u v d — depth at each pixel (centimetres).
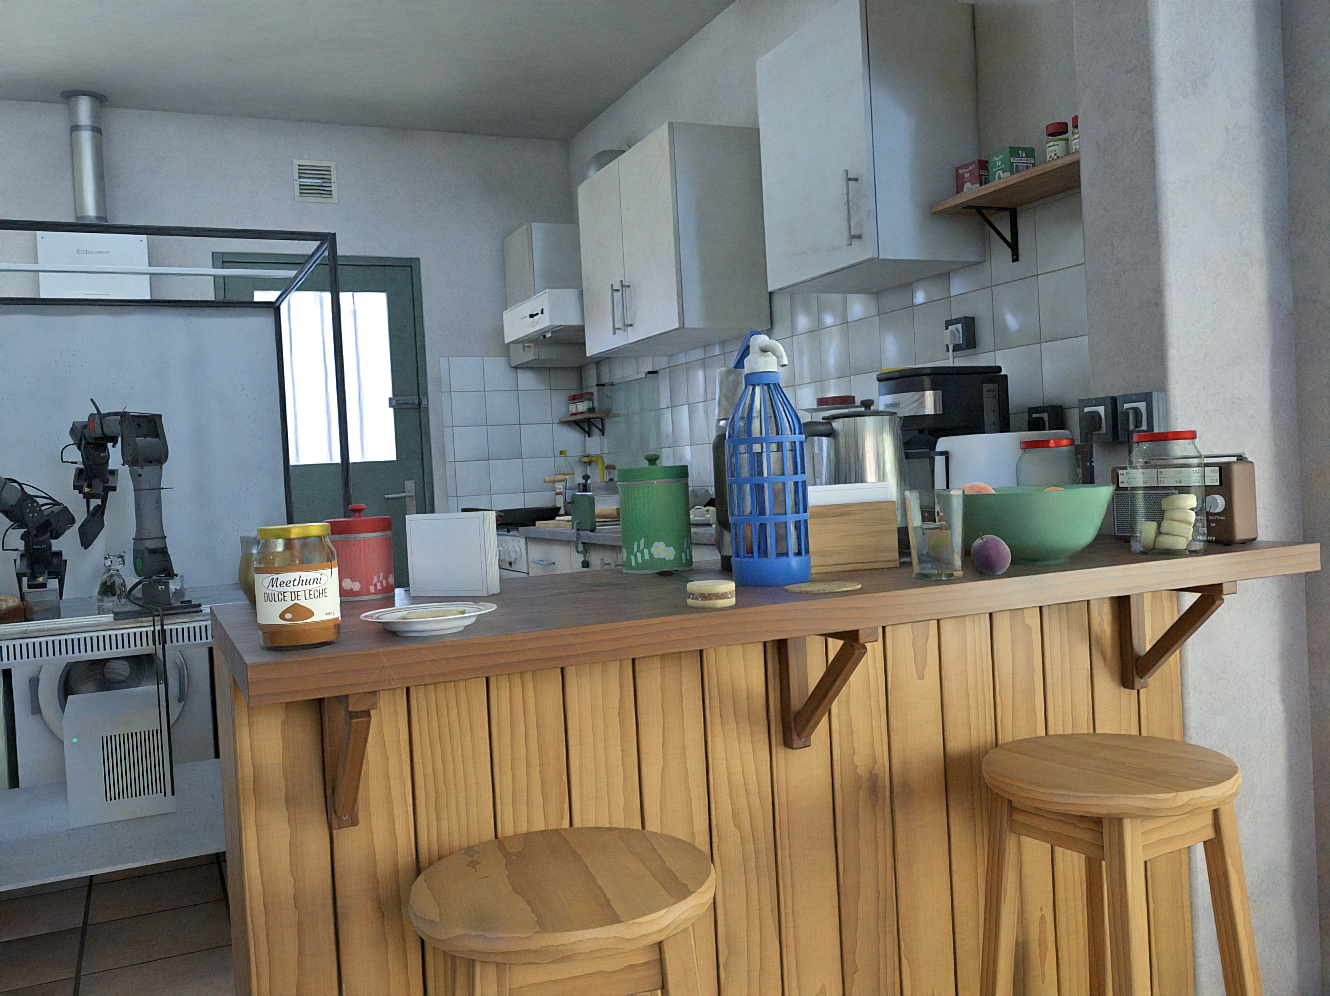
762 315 356.7
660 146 348.9
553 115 475.5
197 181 449.5
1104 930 164.6
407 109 457.8
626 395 469.1
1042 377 253.7
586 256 410.5
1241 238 192.9
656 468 172.2
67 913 300.0
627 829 133.0
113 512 358.3
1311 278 194.7
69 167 431.0
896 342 301.2
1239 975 146.4
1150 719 184.0
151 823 296.5
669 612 123.9
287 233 275.8
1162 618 185.2
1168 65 185.9
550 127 491.7
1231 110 191.9
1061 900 176.2
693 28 389.8
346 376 475.2
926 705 165.7
